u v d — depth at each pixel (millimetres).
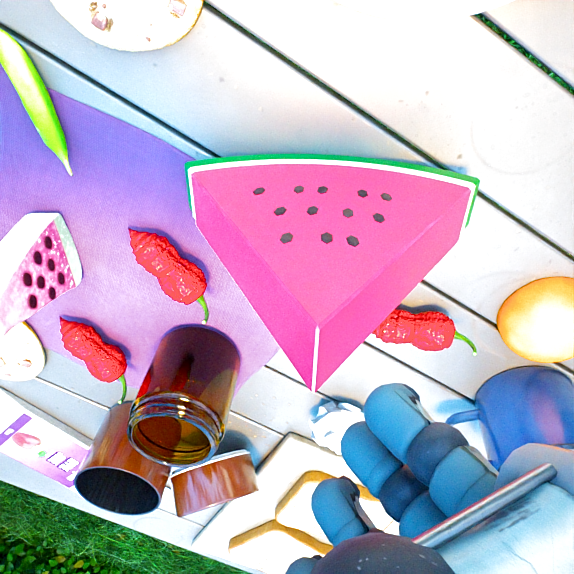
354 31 265
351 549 55
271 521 562
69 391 478
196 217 290
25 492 1990
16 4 273
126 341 424
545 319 335
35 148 323
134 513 459
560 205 313
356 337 205
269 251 209
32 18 276
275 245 213
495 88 275
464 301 366
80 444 510
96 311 407
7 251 313
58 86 298
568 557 58
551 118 282
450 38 263
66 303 405
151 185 332
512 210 318
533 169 301
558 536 59
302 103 290
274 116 297
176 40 271
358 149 304
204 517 597
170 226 350
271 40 271
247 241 216
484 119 286
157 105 299
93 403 484
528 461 72
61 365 453
